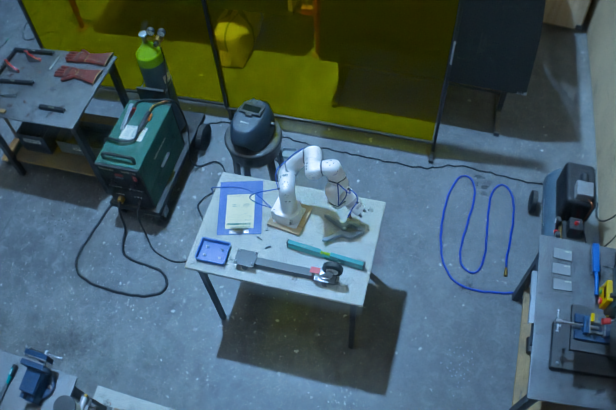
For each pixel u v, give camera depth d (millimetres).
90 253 3782
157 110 3633
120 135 3530
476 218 3863
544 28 4921
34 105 3465
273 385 3286
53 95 3505
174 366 3354
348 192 2682
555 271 2837
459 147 4192
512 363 3310
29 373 2356
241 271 2827
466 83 3847
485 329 3435
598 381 2520
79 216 3946
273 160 3382
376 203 3022
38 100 3488
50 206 3999
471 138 4236
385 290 3598
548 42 4817
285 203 2808
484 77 3758
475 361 3328
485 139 4229
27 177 4149
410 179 4047
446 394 3227
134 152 3452
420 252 3736
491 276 3627
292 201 2807
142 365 3357
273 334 3458
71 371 3331
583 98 4450
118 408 2496
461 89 4508
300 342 3427
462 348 3376
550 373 2557
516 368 3123
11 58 3722
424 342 3406
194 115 4159
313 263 2843
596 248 2824
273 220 2954
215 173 4115
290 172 2777
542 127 4286
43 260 3757
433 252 3733
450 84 4222
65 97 3489
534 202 3767
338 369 3331
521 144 4199
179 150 3935
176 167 3907
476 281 3612
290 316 3519
